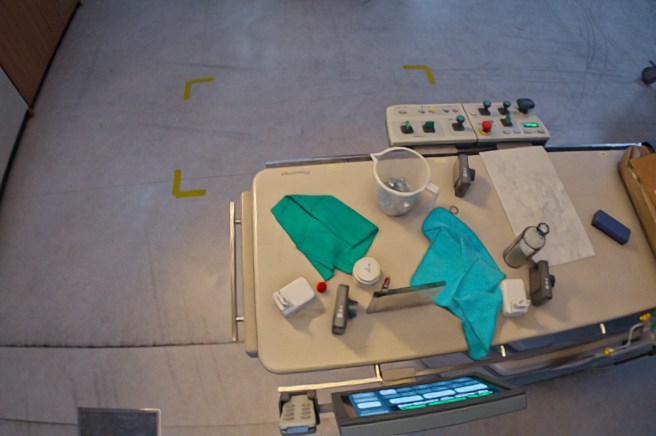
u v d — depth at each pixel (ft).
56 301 5.340
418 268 2.963
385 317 2.794
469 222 3.162
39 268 5.569
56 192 6.224
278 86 7.390
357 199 3.235
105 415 4.638
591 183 3.387
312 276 2.926
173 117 7.006
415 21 8.506
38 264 5.599
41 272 5.540
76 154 6.604
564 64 8.114
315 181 3.305
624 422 4.648
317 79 7.497
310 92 7.329
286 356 2.652
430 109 3.715
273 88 7.363
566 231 3.139
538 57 8.157
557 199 3.286
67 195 6.201
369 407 1.997
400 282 2.918
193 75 7.525
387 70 7.674
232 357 5.117
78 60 7.826
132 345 5.111
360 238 3.058
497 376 3.556
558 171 3.435
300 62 7.719
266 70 7.596
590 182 3.392
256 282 2.901
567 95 7.623
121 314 5.313
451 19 8.623
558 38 8.586
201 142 6.742
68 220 5.981
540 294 2.724
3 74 5.912
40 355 4.946
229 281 5.610
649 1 10.226
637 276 2.952
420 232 3.111
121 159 6.558
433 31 8.357
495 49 8.179
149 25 8.347
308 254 2.990
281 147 6.716
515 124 3.657
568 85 7.778
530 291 2.873
